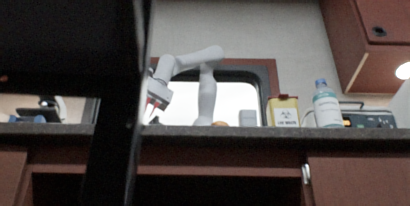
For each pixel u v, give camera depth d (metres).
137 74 0.425
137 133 0.387
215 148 1.050
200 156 1.036
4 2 0.390
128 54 0.400
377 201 0.943
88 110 1.789
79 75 0.487
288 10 2.220
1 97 1.840
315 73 1.942
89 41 0.436
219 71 1.948
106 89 0.460
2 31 0.424
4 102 1.823
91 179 0.407
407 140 1.011
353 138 1.010
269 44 2.060
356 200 0.944
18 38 0.433
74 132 1.014
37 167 1.013
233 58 1.992
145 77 0.448
